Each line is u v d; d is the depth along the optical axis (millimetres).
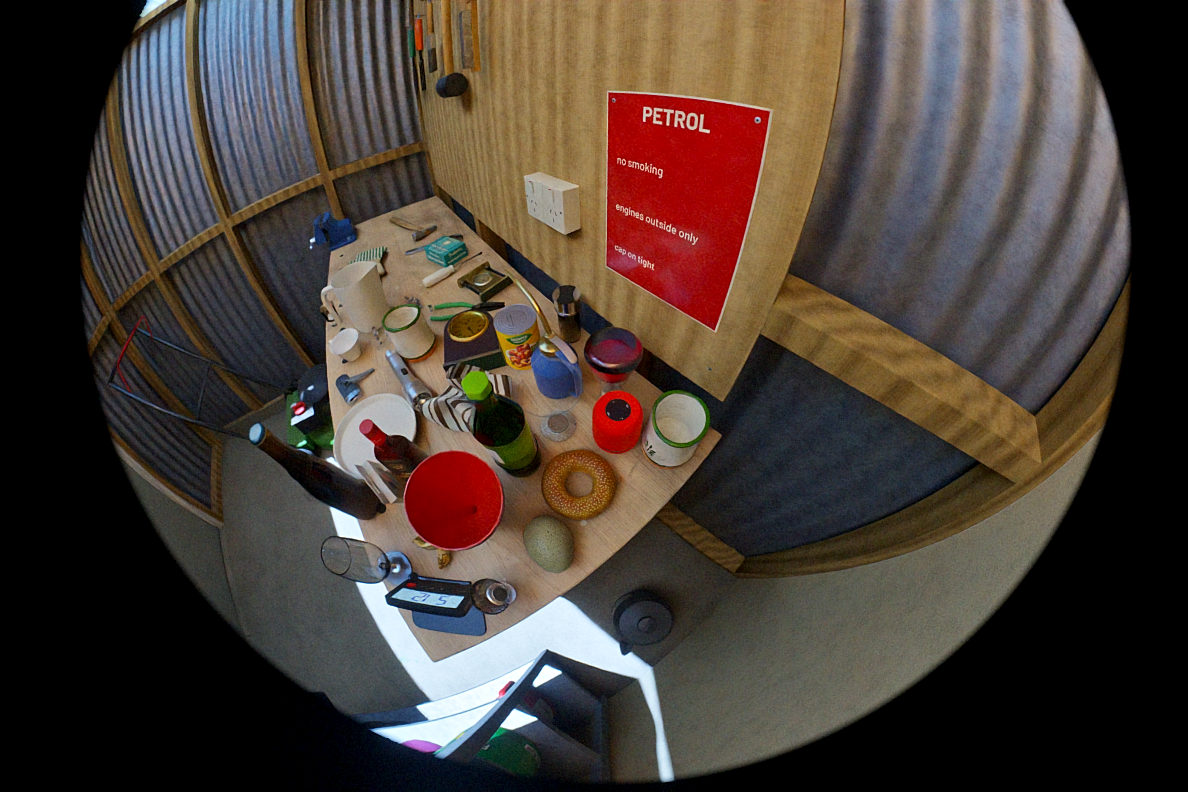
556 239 556
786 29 163
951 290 173
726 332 335
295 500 601
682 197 309
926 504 179
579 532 283
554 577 228
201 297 558
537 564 241
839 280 283
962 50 89
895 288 227
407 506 208
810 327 250
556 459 347
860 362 214
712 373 379
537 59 393
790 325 268
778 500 478
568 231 464
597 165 393
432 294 684
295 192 845
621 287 460
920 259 200
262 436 131
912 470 223
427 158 1245
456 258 802
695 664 268
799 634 177
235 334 751
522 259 986
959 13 71
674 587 628
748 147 233
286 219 890
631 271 422
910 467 225
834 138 240
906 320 231
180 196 375
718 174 267
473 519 245
